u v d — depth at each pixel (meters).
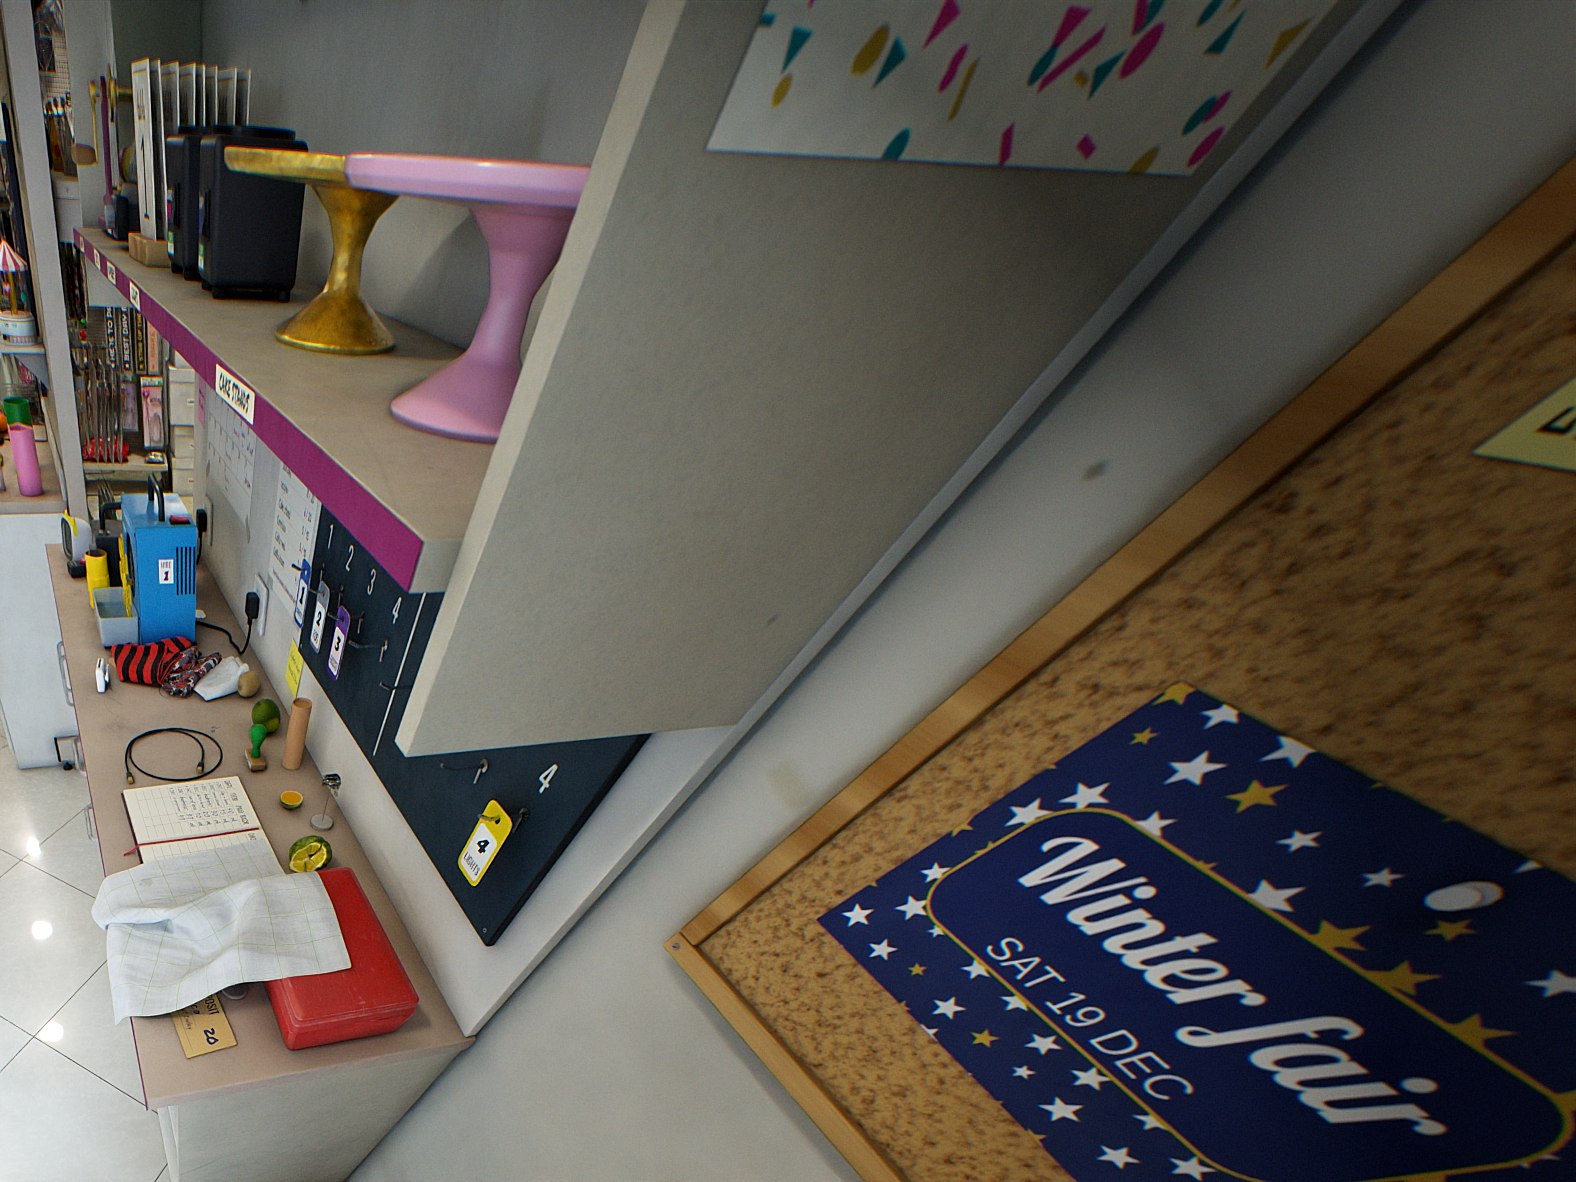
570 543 0.254
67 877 2.121
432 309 0.572
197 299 0.645
